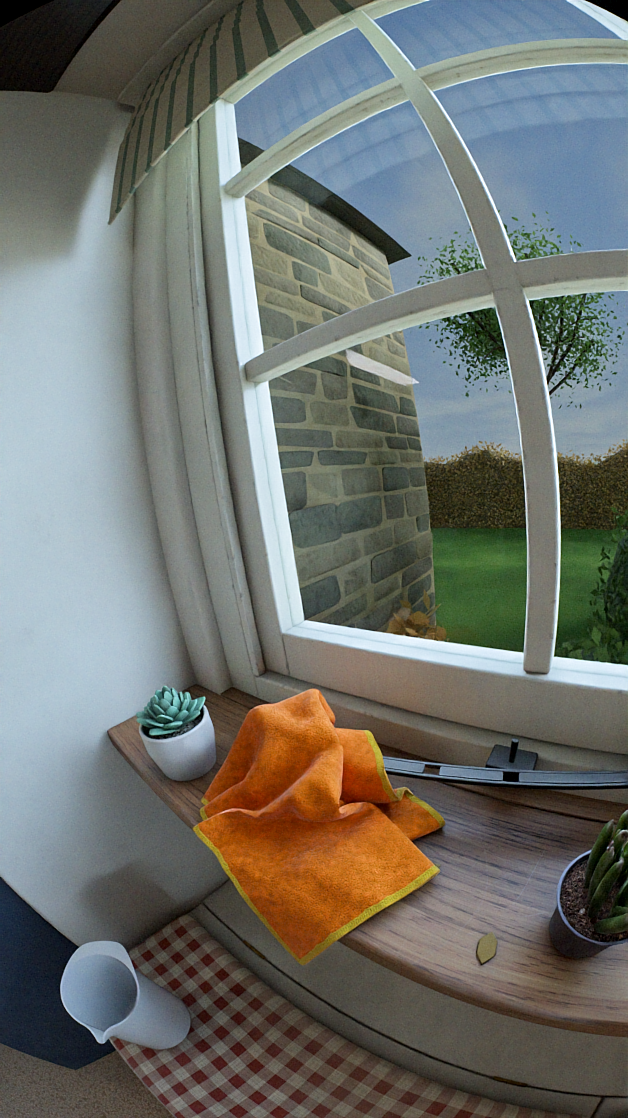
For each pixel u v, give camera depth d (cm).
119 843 39.0
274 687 40.6
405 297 20.5
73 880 32.5
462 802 23.5
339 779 22.6
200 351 32.3
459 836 20.5
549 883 14.7
